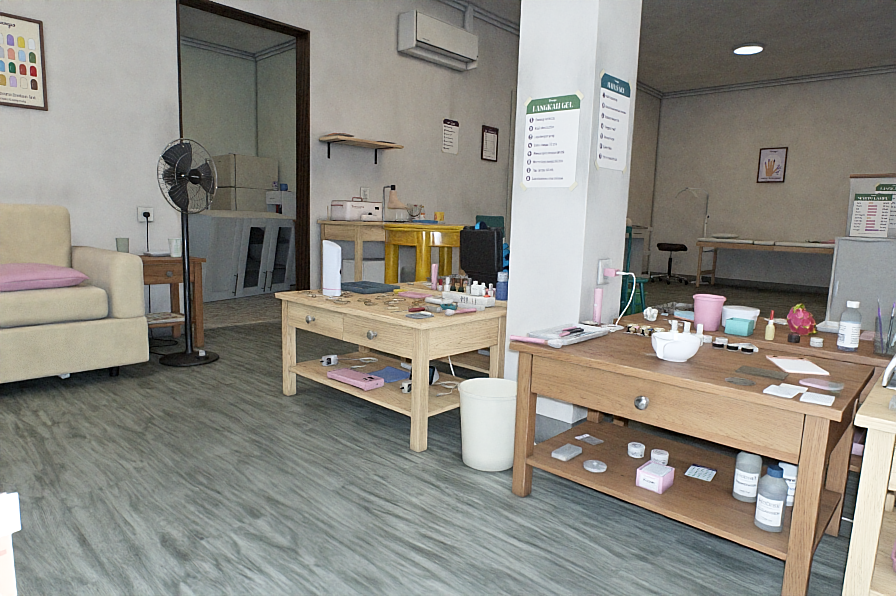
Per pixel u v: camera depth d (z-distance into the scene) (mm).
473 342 2052
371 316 1977
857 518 1058
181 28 6028
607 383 1401
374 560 1291
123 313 2565
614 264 2020
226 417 2169
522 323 2038
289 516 1468
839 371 1347
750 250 7697
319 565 1265
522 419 1587
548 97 1886
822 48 5976
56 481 1608
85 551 1282
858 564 1063
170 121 3418
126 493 1556
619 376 1377
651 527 1469
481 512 1522
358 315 2028
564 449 1663
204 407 2272
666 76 7357
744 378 1258
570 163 1849
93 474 1660
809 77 7015
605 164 1883
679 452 1665
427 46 4674
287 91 6577
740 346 1566
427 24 4562
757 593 1210
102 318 2544
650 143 8281
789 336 1685
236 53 6787
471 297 2218
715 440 1233
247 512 1481
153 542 1329
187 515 1454
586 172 1814
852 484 1750
